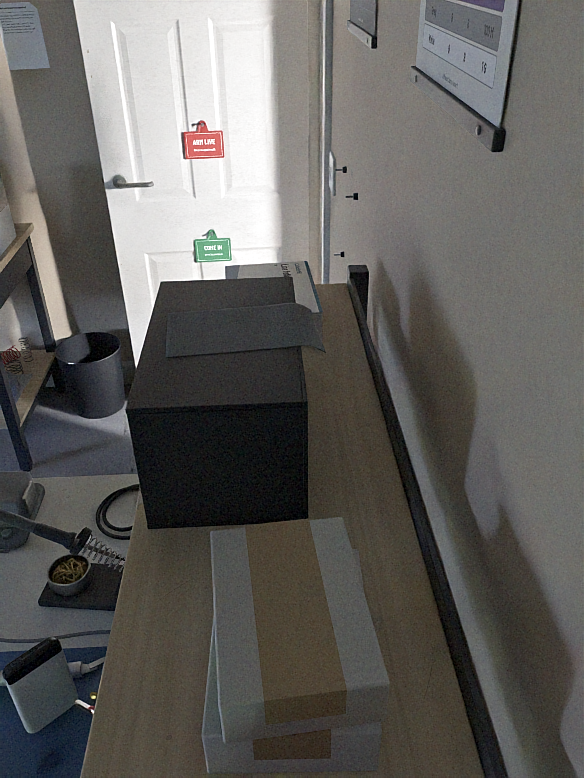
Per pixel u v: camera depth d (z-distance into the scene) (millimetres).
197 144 2419
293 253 2683
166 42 2241
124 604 545
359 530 609
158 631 523
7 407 2488
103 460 2711
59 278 2899
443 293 672
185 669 495
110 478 1242
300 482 593
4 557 1084
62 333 3045
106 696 478
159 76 2295
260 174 2504
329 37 1556
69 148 2607
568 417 400
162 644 513
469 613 627
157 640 516
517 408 483
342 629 421
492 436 540
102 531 1121
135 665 499
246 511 609
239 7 2201
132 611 540
